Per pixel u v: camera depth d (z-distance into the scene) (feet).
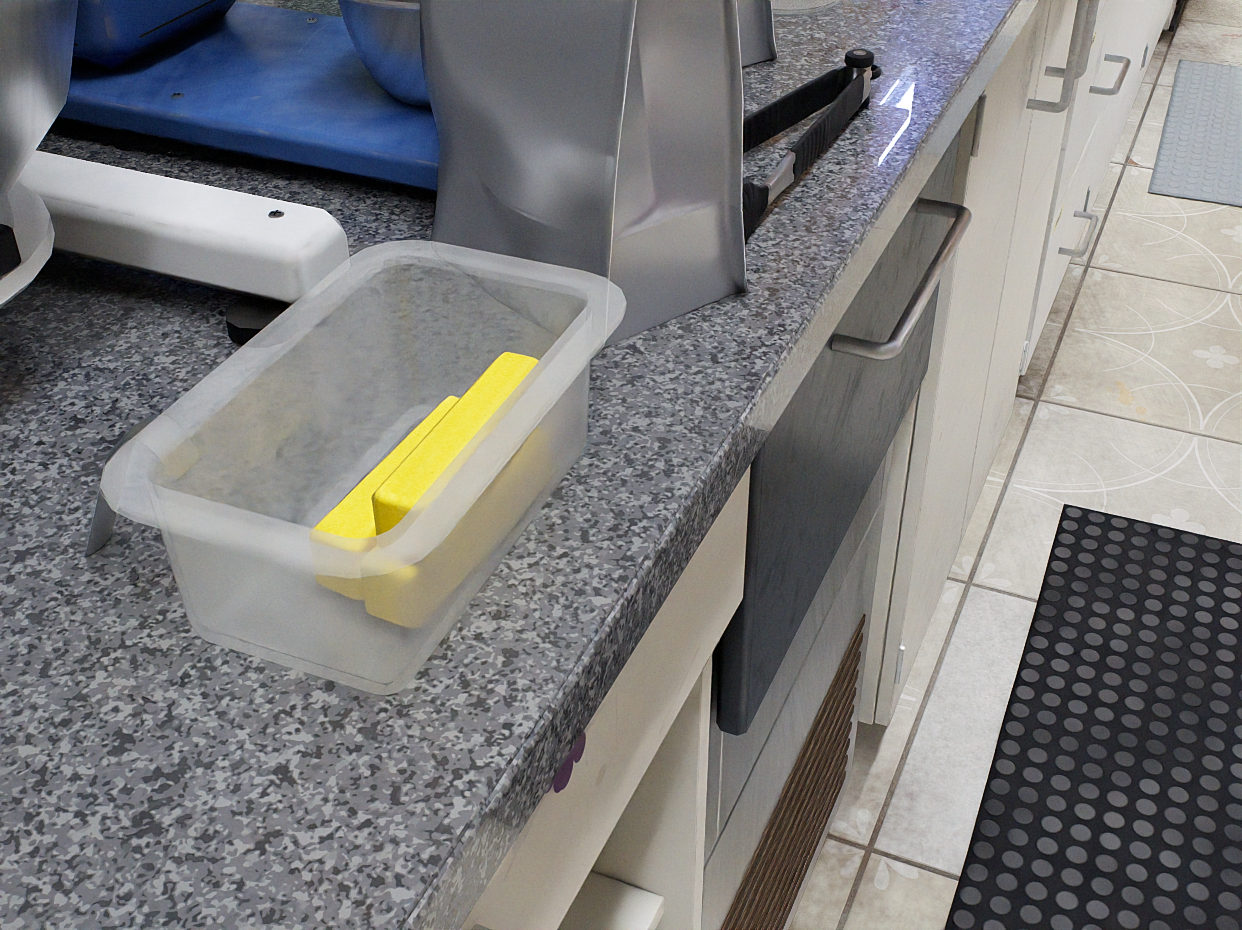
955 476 5.066
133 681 1.437
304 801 1.310
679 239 1.938
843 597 4.028
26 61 1.522
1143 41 8.839
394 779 1.331
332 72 2.525
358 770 1.340
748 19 2.728
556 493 1.683
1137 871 4.819
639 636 1.616
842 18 3.002
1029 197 5.160
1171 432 6.921
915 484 4.363
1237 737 5.303
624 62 1.716
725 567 2.366
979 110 3.648
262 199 1.987
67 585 1.556
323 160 2.312
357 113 2.375
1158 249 8.441
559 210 1.893
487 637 1.485
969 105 2.824
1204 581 6.012
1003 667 5.637
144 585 1.555
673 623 2.157
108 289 2.087
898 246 3.184
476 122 1.984
